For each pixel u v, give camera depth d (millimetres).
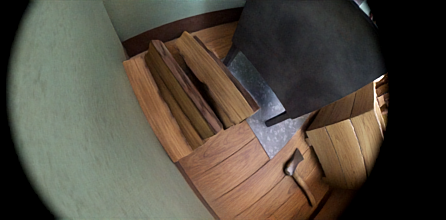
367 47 92
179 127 342
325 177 374
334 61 172
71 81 64
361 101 231
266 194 384
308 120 528
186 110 319
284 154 457
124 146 108
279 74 343
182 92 309
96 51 139
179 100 326
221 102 340
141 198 74
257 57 395
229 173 423
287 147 470
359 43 105
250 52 413
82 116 64
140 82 335
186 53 387
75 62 76
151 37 556
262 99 550
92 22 148
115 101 148
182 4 480
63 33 62
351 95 321
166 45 632
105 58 174
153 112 327
